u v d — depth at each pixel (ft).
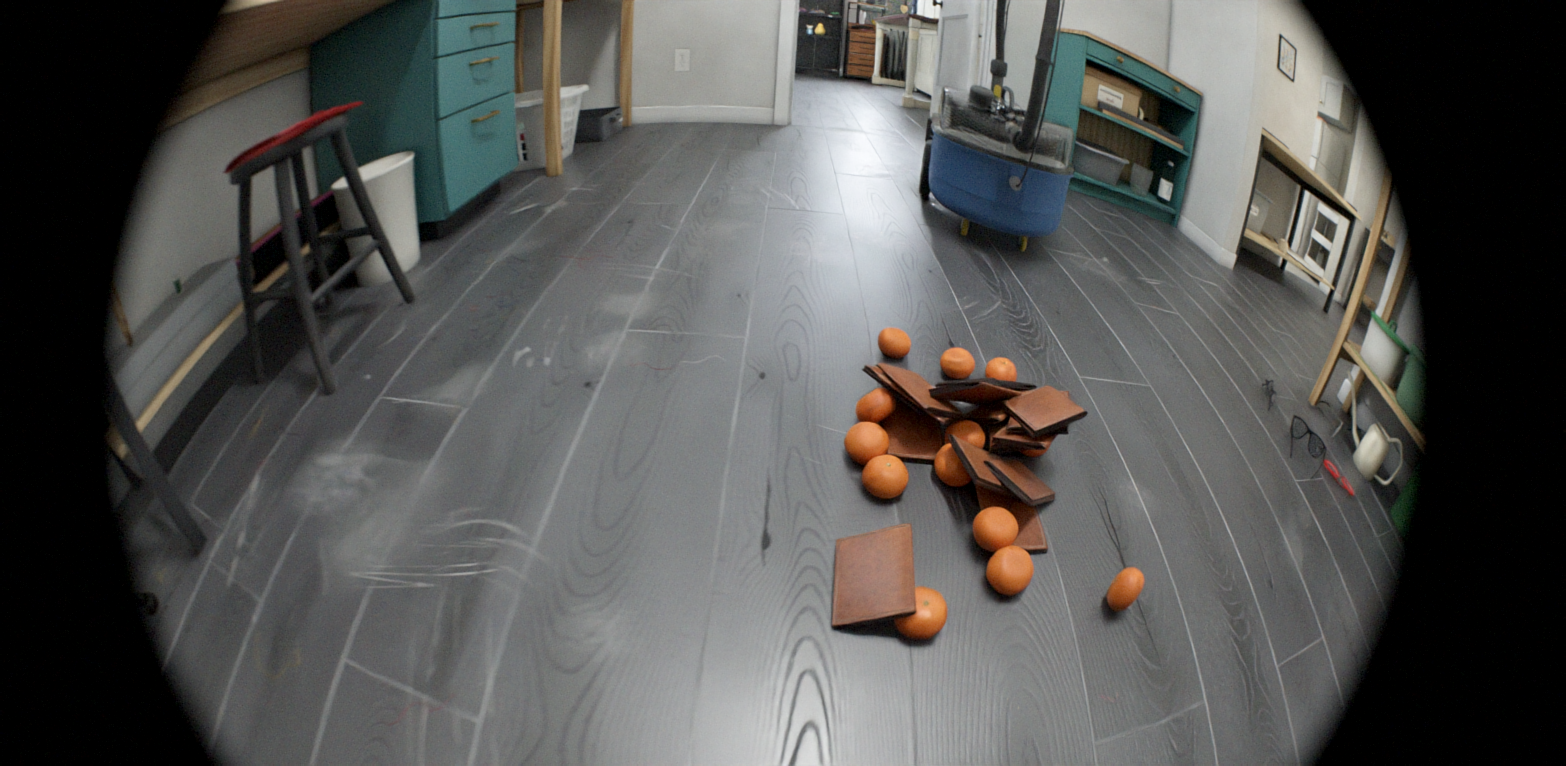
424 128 3.208
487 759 1.078
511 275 3.306
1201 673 1.228
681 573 1.705
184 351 1.561
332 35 2.437
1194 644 1.342
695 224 4.004
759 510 1.936
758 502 1.965
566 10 6.282
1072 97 5.772
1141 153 6.807
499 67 3.815
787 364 2.635
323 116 1.704
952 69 8.158
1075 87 5.617
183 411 1.911
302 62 2.436
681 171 5.200
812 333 2.862
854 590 1.620
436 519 1.748
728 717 1.316
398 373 2.431
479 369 2.491
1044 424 1.819
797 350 2.732
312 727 0.911
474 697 1.233
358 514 1.686
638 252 3.576
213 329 1.847
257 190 2.529
